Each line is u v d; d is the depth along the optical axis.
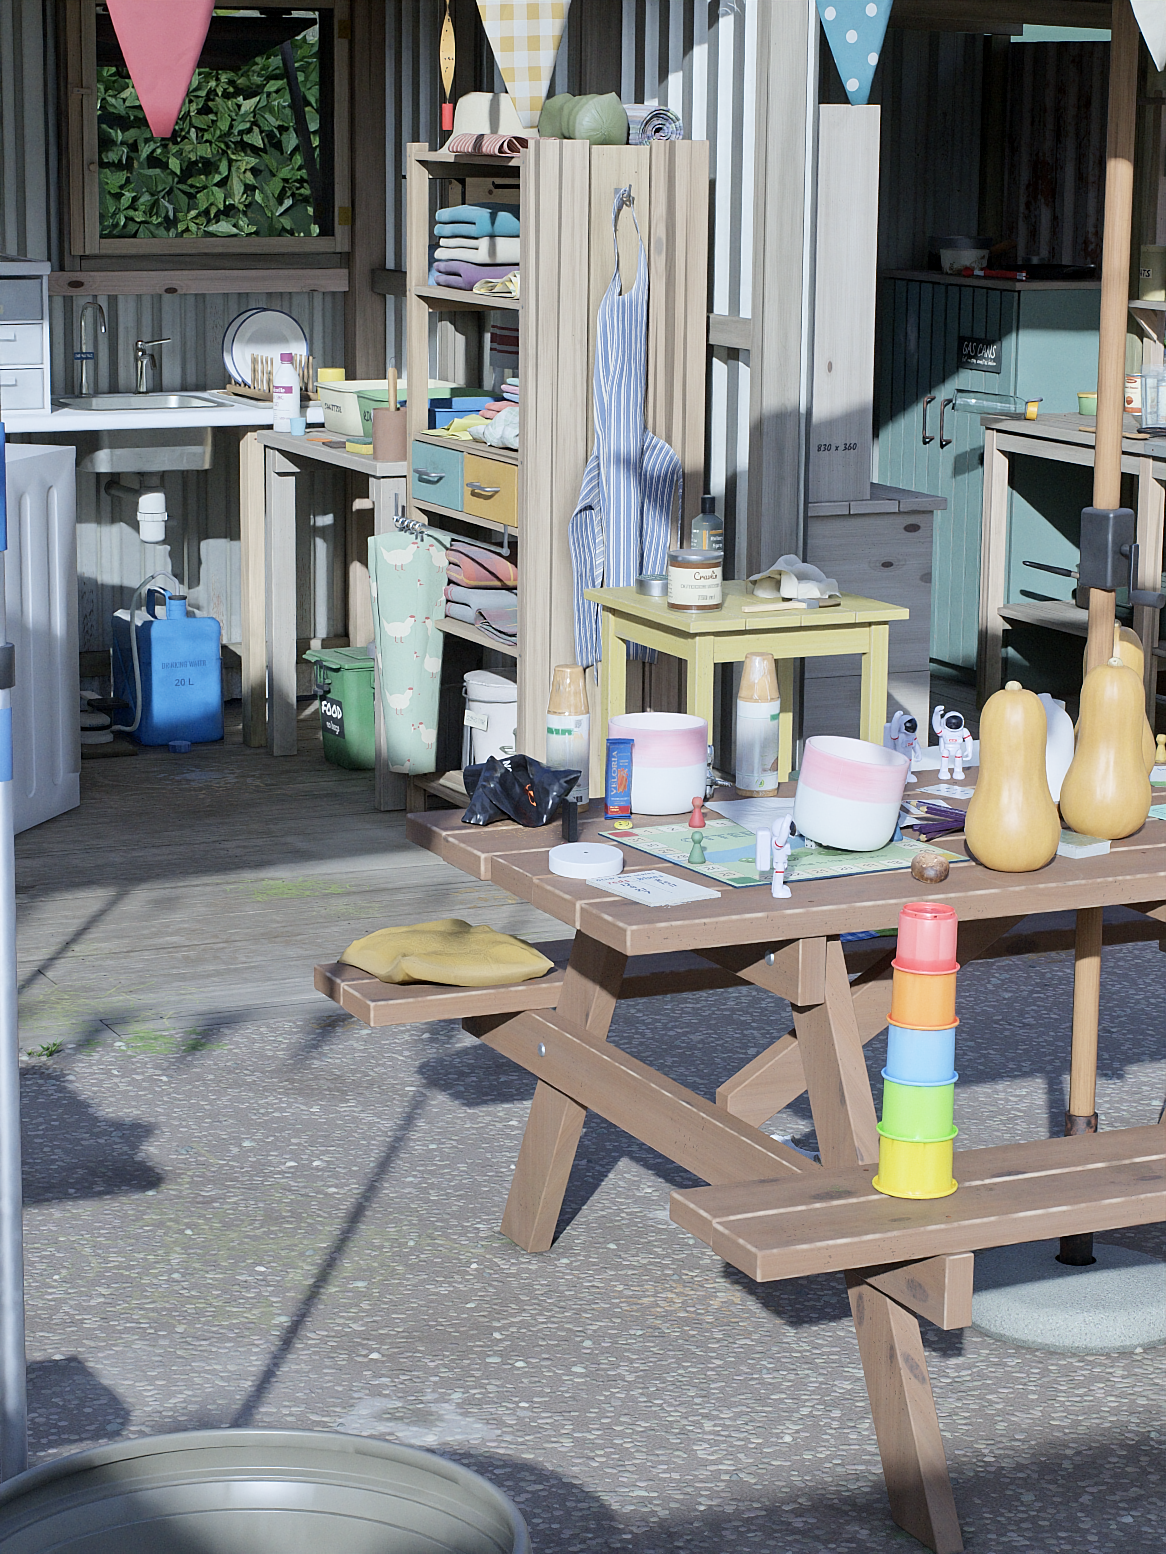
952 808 4.742
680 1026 6.544
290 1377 4.748
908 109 10.537
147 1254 5.239
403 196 9.548
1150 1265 5.049
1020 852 4.465
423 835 4.777
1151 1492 4.390
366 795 8.641
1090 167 10.219
